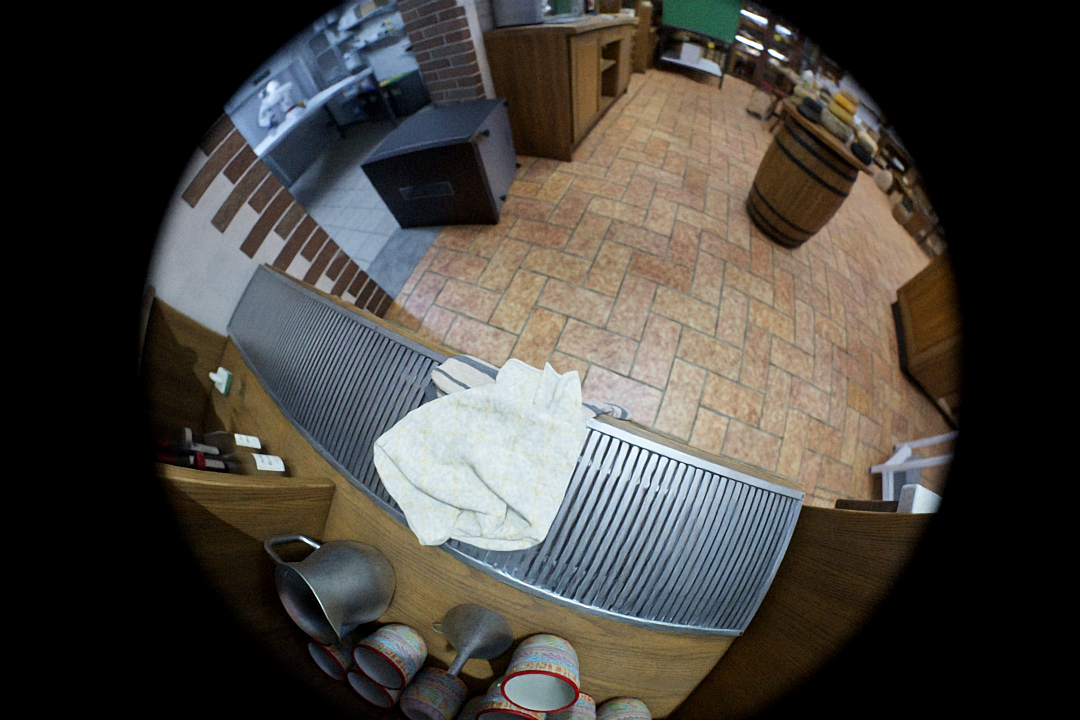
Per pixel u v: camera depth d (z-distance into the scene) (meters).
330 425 0.342
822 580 0.154
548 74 0.948
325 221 1.609
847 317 1.060
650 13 1.298
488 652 0.219
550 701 0.158
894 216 1.362
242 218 0.407
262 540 0.182
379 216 1.509
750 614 0.211
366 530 0.311
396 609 0.269
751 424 0.963
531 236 1.316
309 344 0.393
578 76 0.992
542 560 0.275
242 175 0.333
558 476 0.288
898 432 0.790
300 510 0.258
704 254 1.224
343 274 0.909
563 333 1.142
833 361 0.996
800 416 0.942
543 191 1.423
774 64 1.863
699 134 1.623
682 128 1.652
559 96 1.069
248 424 0.377
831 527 0.191
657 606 0.242
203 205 0.249
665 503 0.286
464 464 0.286
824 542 0.189
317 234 0.715
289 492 0.238
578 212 1.349
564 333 1.142
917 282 0.716
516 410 0.300
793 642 0.124
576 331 1.141
